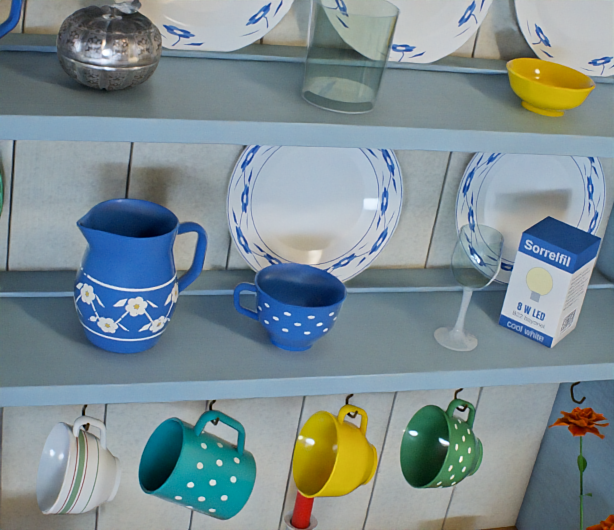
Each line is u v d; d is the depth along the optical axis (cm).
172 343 117.4
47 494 117.6
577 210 141.6
